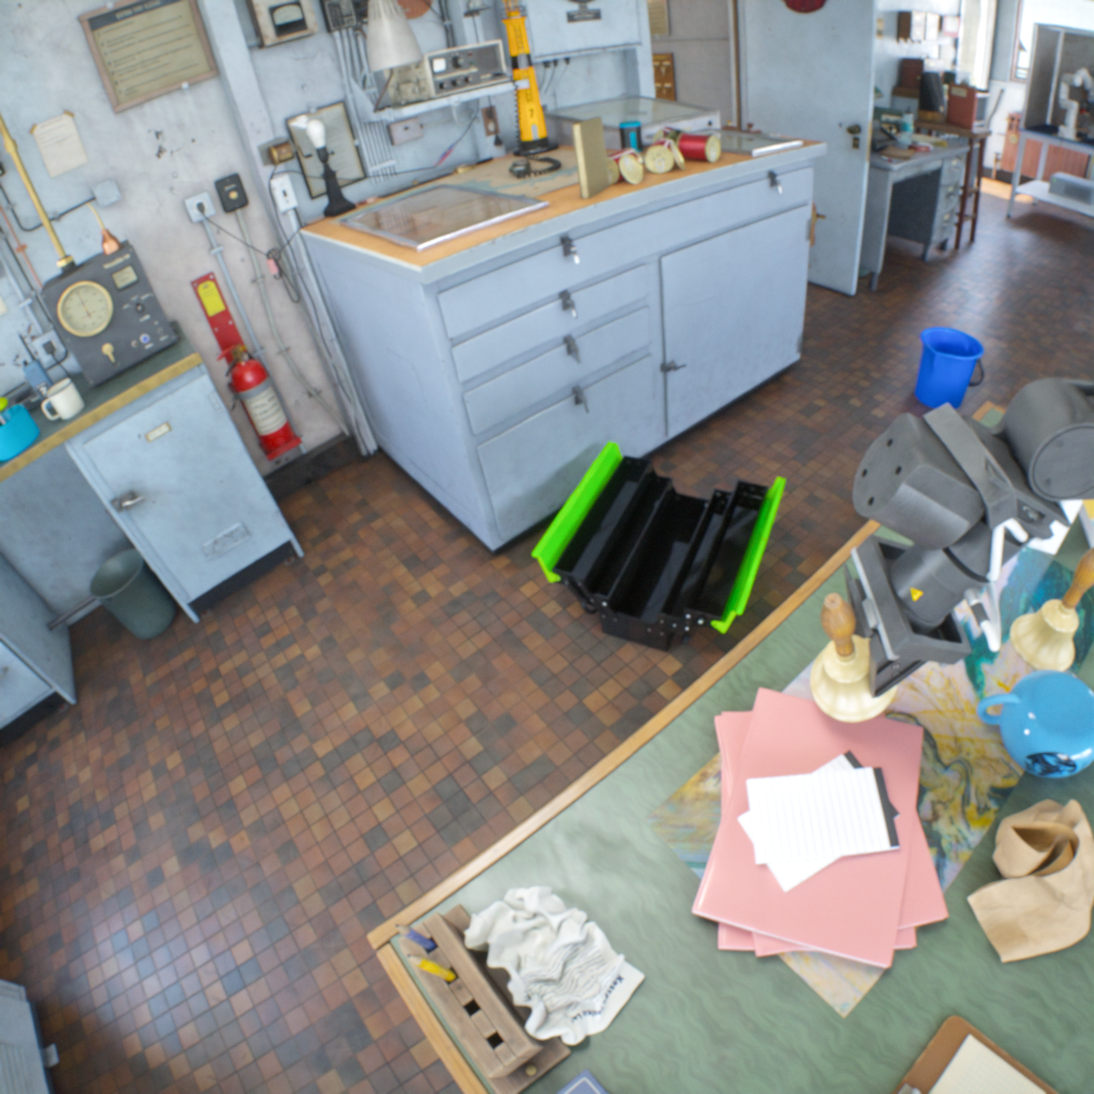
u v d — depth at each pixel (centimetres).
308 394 238.0
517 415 175.9
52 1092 96.7
